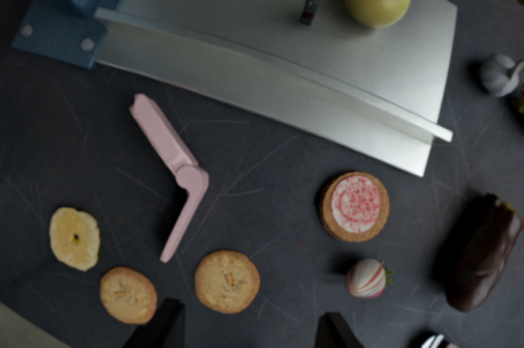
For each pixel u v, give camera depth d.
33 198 0.311
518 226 0.284
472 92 0.339
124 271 0.312
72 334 0.312
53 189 0.313
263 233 0.325
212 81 0.311
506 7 0.345
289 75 0.284
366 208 0.316
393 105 0.282
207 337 0.321
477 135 0.339
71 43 0.303
